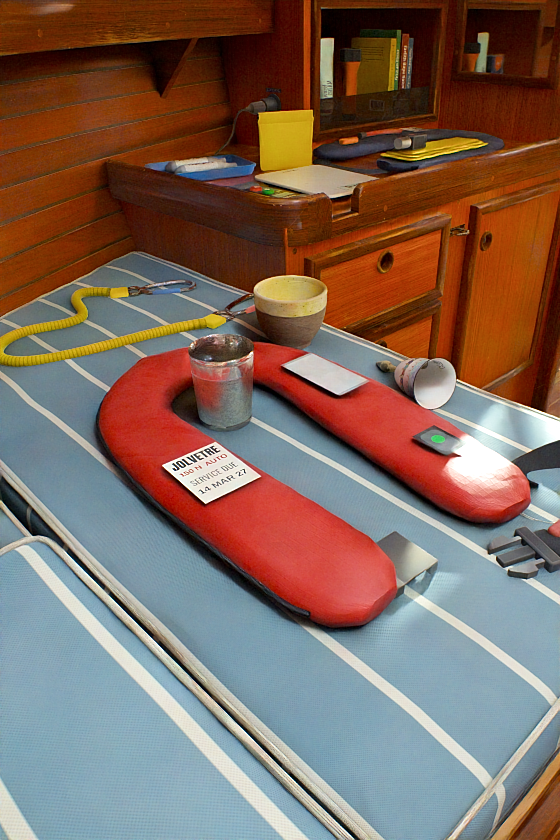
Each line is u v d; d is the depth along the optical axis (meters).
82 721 0.315
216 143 1.625
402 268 1.257
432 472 0.630
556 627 0.513
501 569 0.562
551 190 1.530
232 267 1.166
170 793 0.285
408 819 0.393
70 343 0.944
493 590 0.541
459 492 0.606
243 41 1.549
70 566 0.412
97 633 0.363
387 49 1.694
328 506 0.633
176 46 1.344
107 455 0.714
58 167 1.225
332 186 1.192
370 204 1.117
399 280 1.265
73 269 1.236
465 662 0.481
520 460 0.680
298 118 1.360
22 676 0.334
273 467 0.687
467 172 1.274
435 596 0.536
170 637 0.521
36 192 1.180
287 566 0.530
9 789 0.283
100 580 0.578
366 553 0.536
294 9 1.405
